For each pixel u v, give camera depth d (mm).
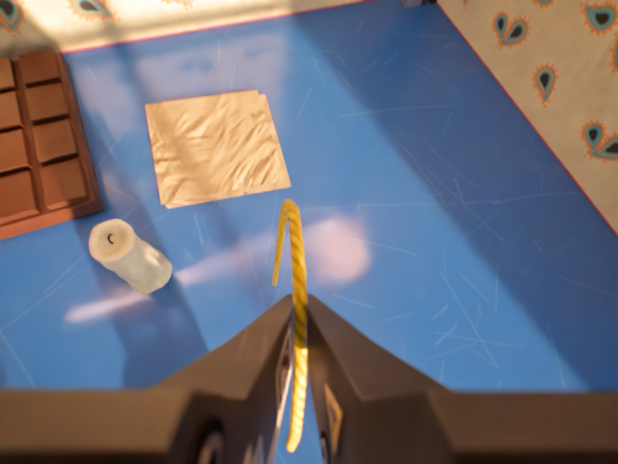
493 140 594
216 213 476
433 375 429
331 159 536
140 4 531
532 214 544
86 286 417
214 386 52
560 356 459
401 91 612
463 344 449
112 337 399
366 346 68
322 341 74
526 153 592
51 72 488
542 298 489
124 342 399
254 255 459
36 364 379
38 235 434
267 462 68
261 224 478
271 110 558
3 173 428
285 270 457
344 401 58
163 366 394
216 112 538
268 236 473
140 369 390
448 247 502
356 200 513
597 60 494
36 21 495
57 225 442
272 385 69
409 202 523
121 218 456
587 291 503
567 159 579
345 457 58
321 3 658
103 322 404
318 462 377
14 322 392
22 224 415
